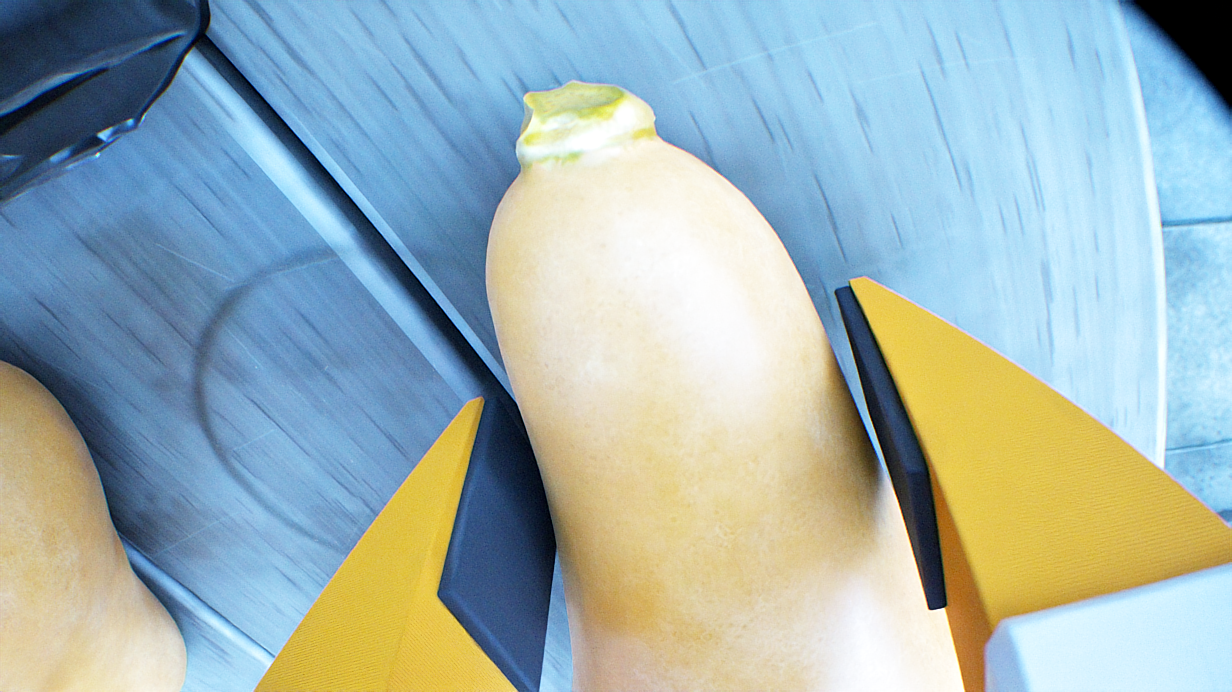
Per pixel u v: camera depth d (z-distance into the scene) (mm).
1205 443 939
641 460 72
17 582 98
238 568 165
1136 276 70
